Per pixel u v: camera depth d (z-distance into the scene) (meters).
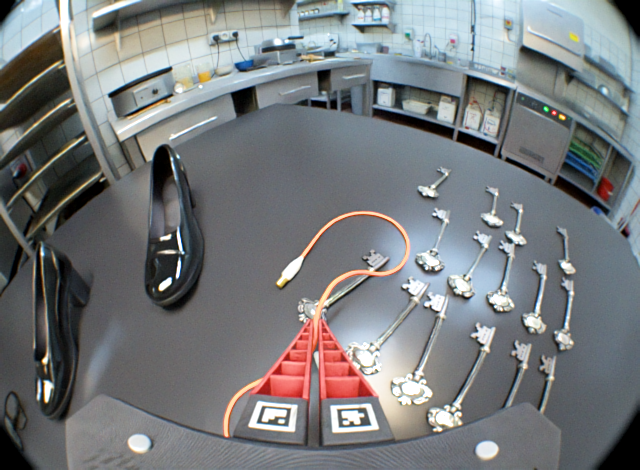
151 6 0.628
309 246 0.273
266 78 0.873
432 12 1.788
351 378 0.079
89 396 0.123
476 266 0.228
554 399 0.093
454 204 0.320
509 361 0.146
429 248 0.264
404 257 0.253
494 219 0.278
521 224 0.275
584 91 0.968
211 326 0.210
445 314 0.200
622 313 0.099
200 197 0.383
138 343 0.188
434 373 0.159
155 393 0.150
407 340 0.187
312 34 3.056
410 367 0.168
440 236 0.265
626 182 0.688
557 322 0.154
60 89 0.433
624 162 0.737
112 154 0.975
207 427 0.134
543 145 1.399
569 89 1.139
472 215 0.299
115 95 0.660
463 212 0.306
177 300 0.232
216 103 0.787
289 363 0.093
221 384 0.166
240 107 1.031
